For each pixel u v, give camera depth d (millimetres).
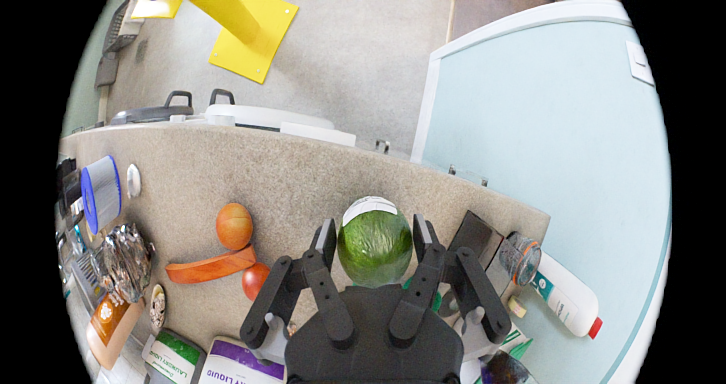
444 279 117
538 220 306
